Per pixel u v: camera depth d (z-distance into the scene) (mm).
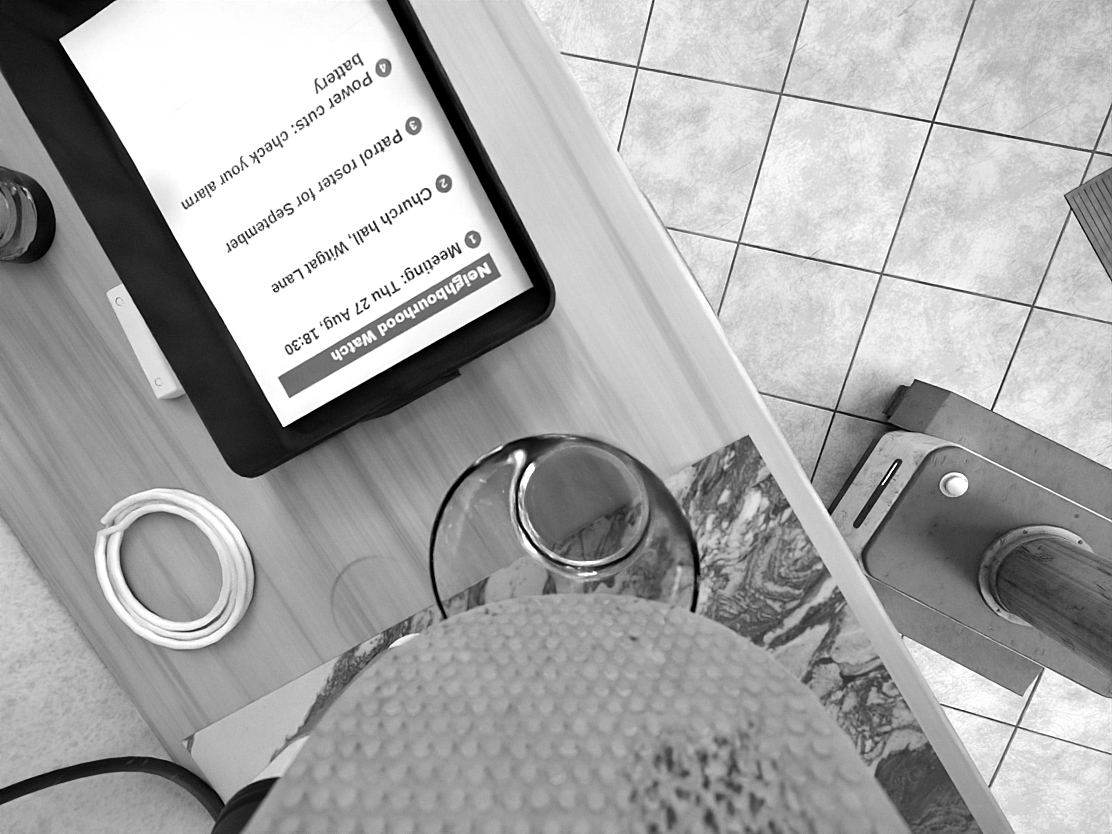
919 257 990
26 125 229
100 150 212
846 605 209
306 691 252
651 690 86
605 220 201
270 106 207
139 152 217
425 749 75
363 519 235
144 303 198
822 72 966
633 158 1034
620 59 1011
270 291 219
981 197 961
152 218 220
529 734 78
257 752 262
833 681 215
